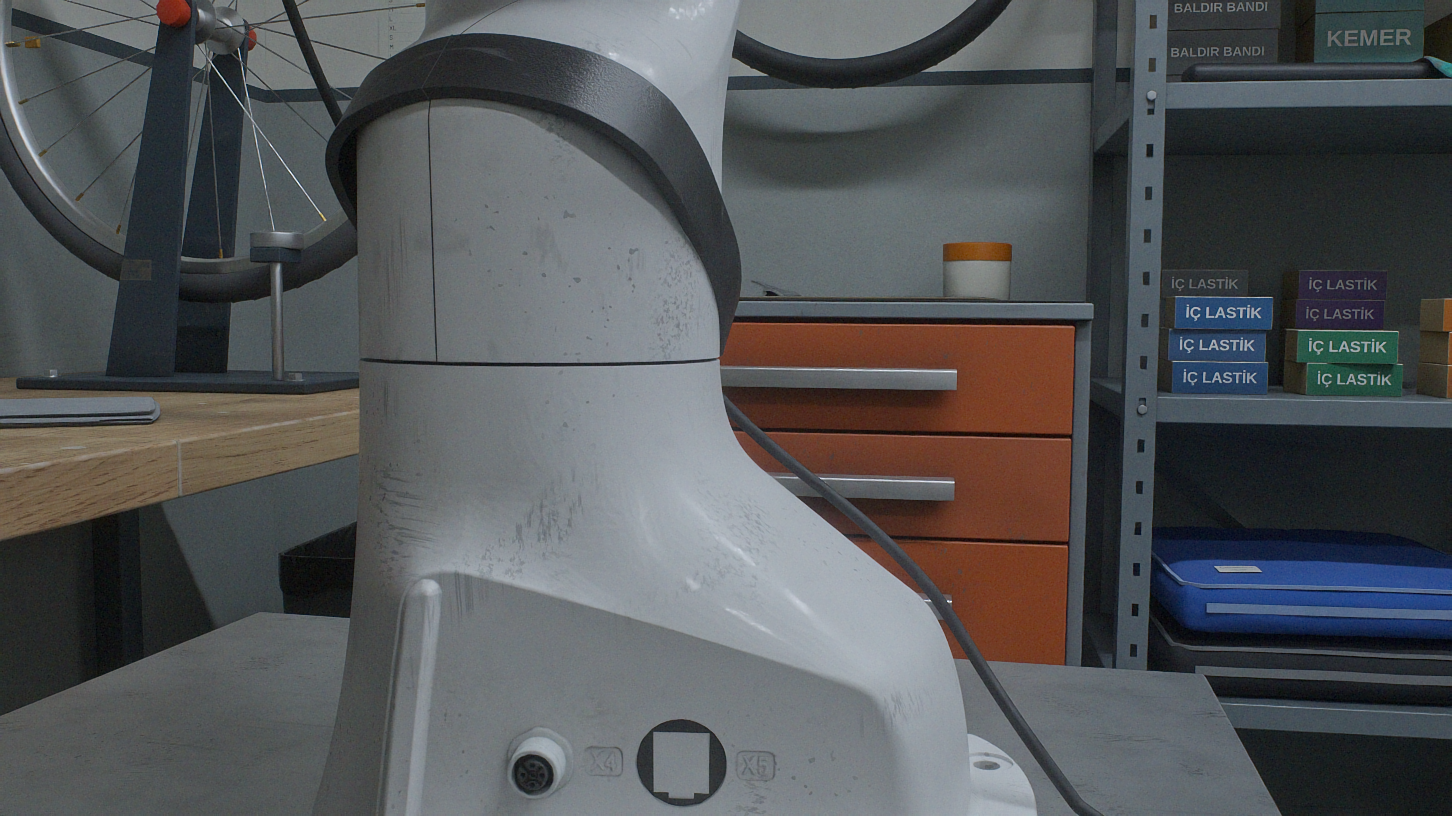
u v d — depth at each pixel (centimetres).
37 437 83.3
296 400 118.6
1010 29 191.3
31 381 131.7
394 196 34.2
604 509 33.3
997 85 192.2
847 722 32.2
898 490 150.0
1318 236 185.8
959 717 35.7
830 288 199.0
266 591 216.8
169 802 38.9
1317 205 185.5
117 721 46.4
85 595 170.0
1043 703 49.6
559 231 33.2
